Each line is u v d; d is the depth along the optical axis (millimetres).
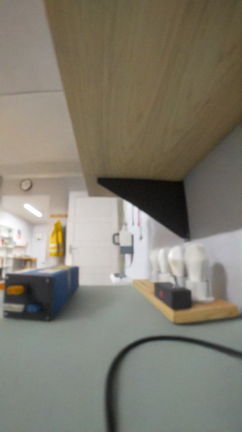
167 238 524
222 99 171
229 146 231
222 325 174
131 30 113
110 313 242
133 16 104
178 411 73
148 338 151
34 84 1210
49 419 68
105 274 2327
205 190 307
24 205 4783
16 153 2205
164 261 366
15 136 1847
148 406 77
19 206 4869
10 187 2859
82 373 105
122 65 142
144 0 95
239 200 218
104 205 2532
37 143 2022
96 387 92
